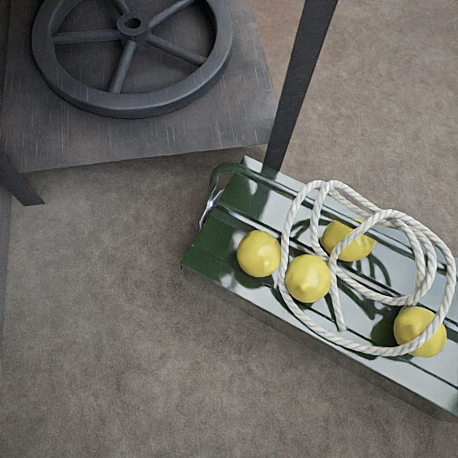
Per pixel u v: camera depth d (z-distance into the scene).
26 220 0.741
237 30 0.800
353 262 0.631
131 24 0.754
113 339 0.663
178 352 0.658
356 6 1.011
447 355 0.582
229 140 0.693
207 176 0.795
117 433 0.608
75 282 0.698
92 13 0.803
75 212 0.752
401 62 0.940
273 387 0.643
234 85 0.743
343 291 0.615
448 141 0.853
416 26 0.991
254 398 0.635
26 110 0.701
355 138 0.847
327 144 0.838
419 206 0.787
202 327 0.676
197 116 0.711
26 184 0.681
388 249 0.643
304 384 0.646
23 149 0.669
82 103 0.676
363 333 0.589
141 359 0.652
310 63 0.523
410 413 0.636
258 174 0.581
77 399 0.624
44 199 0.760
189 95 0.690
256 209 0.662
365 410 0.635
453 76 0.929
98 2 0.816
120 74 0.705
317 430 0.620
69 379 0.635
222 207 0.651
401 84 0.913
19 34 0.772
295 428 0.620
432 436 0.624
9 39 0.766
